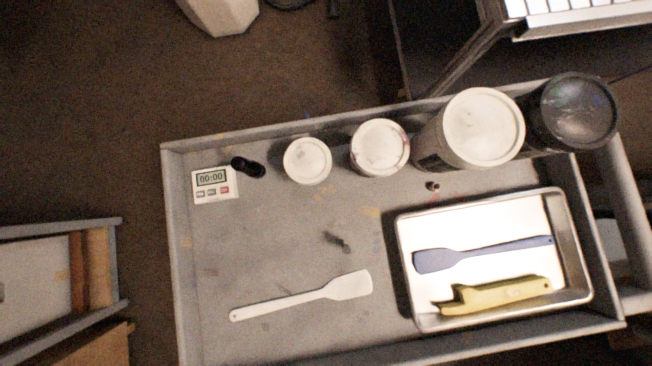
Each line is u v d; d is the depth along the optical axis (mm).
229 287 369
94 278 1023
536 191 360
